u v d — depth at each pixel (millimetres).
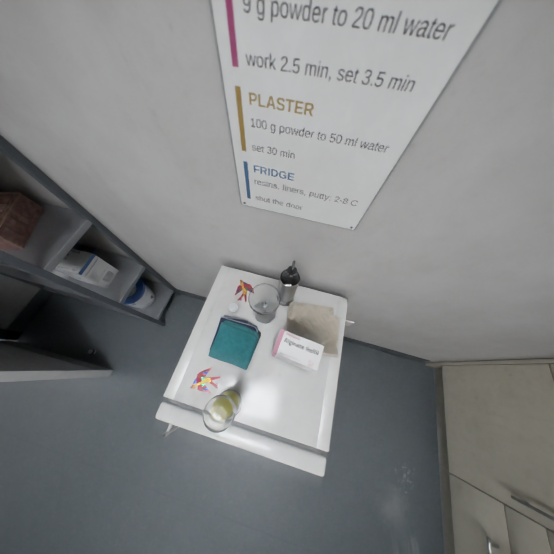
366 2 204
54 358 1282
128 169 521
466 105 251
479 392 1067
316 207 458
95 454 1223
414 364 1487
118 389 1371
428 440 1295
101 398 1346
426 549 1090
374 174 356
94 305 1614
